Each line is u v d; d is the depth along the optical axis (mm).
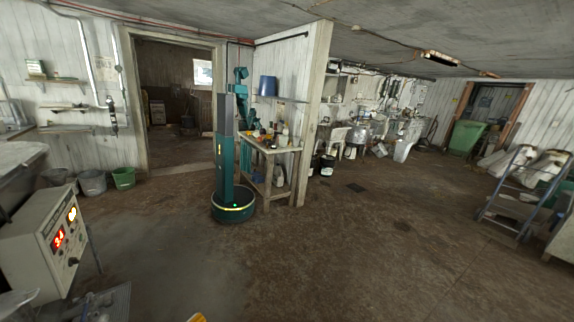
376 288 1660
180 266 1695
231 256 1836
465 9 1455
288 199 2641
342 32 2322
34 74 2024
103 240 1881
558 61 2757
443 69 4466
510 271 1954
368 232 2316
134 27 2370
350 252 2006
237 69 1873
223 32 2861
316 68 2066
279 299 1507
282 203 2727
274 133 2546
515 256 2154
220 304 1437
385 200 3046
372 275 1775
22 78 2092
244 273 1685
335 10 1694
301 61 2264
